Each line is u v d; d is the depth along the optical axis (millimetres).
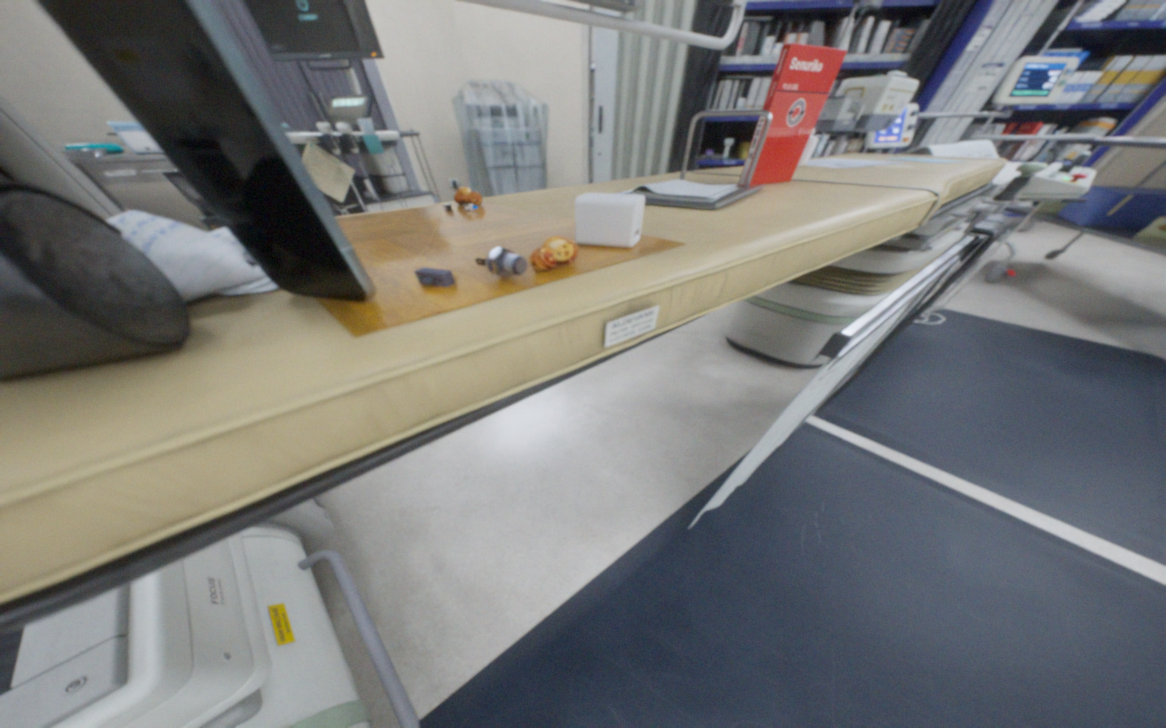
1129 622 692
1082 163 2745
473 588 763
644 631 687
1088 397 1258
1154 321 1751
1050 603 721
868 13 2397
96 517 127
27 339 123
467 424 225
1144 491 936
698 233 338
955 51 2273
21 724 247
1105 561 793
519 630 699
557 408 1250
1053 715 585
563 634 684
